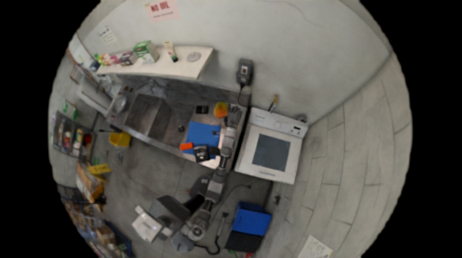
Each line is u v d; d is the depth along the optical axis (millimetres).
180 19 461
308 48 445
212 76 914
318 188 707
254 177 1858
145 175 1881
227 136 797
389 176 154
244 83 817
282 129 1092
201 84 1030
